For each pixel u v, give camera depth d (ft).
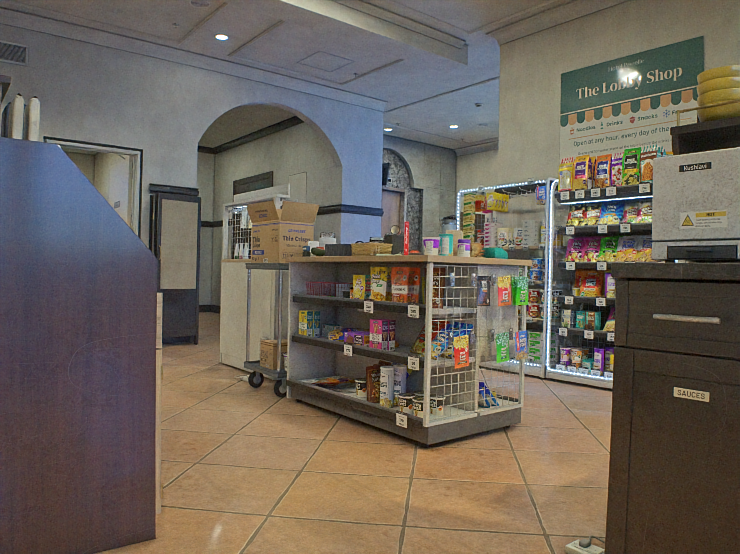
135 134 19.735
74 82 18.448
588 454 8.630
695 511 3.908
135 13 17.379
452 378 9.824
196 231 20.186
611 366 13.975
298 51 20.451
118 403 5.338
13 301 4.777
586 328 14.333
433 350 9.161
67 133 18.369
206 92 21.303
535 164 17.354
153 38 19.346
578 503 6.723
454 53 19.097
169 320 19.557
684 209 4.433
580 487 7.264
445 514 6.377
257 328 14.557
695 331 3.945
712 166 4.268
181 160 20.783
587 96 15.966
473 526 6.073
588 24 15.958
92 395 5.191
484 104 26.376
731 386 3.752
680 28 13.950
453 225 10.910
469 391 9.298
